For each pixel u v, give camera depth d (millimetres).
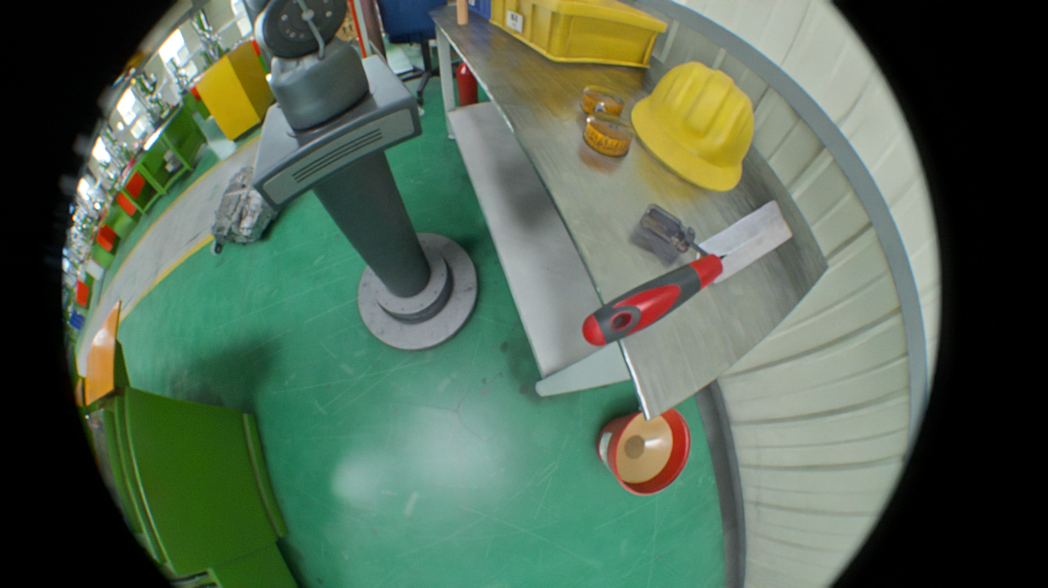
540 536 741
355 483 786
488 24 562
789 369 539
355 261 1123
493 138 1153
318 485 761
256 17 156
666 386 215
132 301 937
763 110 401
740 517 655
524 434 894
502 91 374
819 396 399
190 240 1185
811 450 387
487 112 1241
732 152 278
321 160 328
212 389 839
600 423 908
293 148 294
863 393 218
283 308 1029
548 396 946
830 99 170
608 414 920
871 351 209
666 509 757
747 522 613
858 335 259
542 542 731
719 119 249
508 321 1045
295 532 646
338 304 1048
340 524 705
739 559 550
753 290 255
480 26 551
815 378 425
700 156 306
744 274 262
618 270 256
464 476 830
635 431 787
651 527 730
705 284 198
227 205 957
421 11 962
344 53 243
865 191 145
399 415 902
